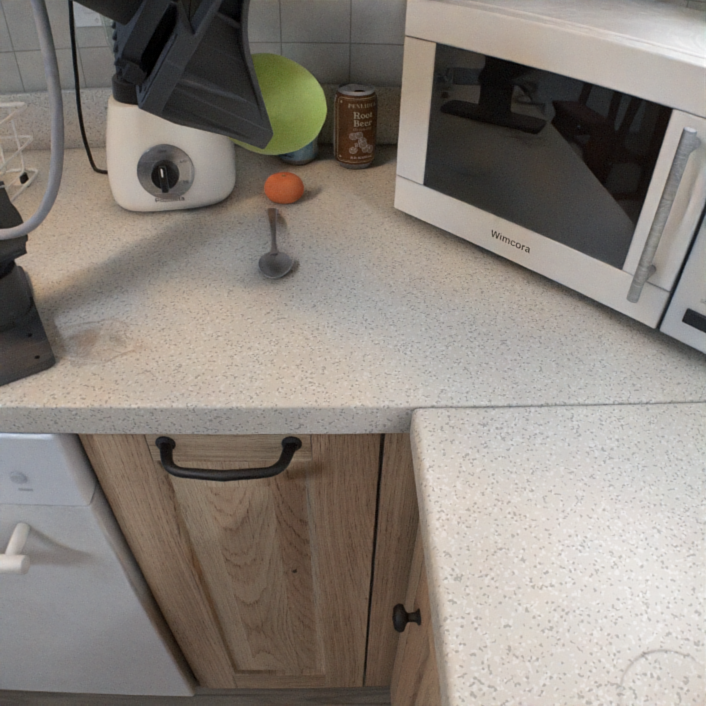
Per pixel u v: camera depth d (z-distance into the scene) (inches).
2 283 21.14
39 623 32.05
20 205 31.28
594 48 19.97
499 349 23.29
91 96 35.41
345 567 30.13
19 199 31.85
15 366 20.72
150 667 36.61
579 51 20.39
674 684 13.57
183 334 23.18
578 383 21.97
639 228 22.18
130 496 25.39
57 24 32.79
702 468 18.97
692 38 21.12
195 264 27.05
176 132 28.18
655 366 22.91
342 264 27.47
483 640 14.47
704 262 20.99
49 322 23.43
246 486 25.30
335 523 27.39
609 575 15.93
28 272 26.18
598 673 13.81
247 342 22.97
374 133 34.69
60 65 34.40
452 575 15.87
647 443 19.78
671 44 19.61
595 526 17.18
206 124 12.81
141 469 24.19
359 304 25.15
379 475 26.43
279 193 30.98
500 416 20.53
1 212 19.44
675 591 15.54
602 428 20.25
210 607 32.88
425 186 28.67
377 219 30.94
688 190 20.16
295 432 21.36
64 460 22.25
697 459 19.27
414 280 26.71
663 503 17.86
